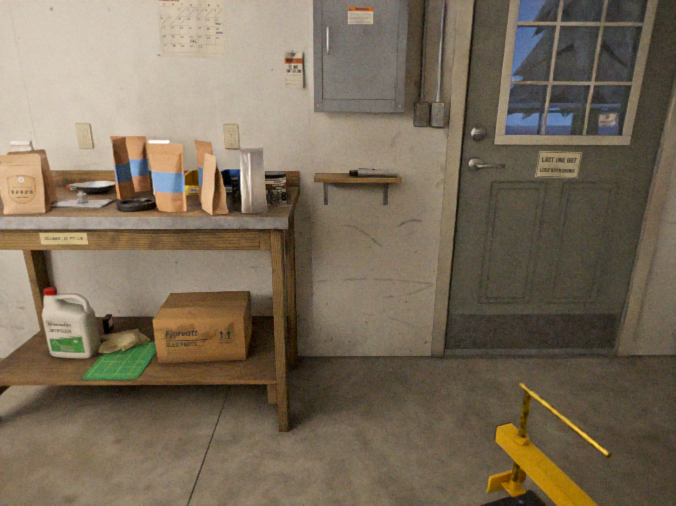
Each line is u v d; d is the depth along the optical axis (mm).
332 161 2103
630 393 2125
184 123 2040
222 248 1614
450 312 2356
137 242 1602
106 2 1885
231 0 1891
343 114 2039
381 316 2354
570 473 1663
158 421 1921
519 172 2136
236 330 1883
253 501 1539
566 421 1131
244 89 1999
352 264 2262
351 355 2422
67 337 1900
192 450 1763
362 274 2280
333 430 1874
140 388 2142
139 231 1590
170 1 1886
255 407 2013
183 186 1594
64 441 1806
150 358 1934
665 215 2211
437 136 2076
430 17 1923
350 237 2218
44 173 1721
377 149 2090
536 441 1819
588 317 2377
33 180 1556
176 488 1589
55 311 1875
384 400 2065
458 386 2170
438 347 2398
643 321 2389
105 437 1828
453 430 1878
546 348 2430
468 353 2428
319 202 2162
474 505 1528
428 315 2357
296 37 1938
